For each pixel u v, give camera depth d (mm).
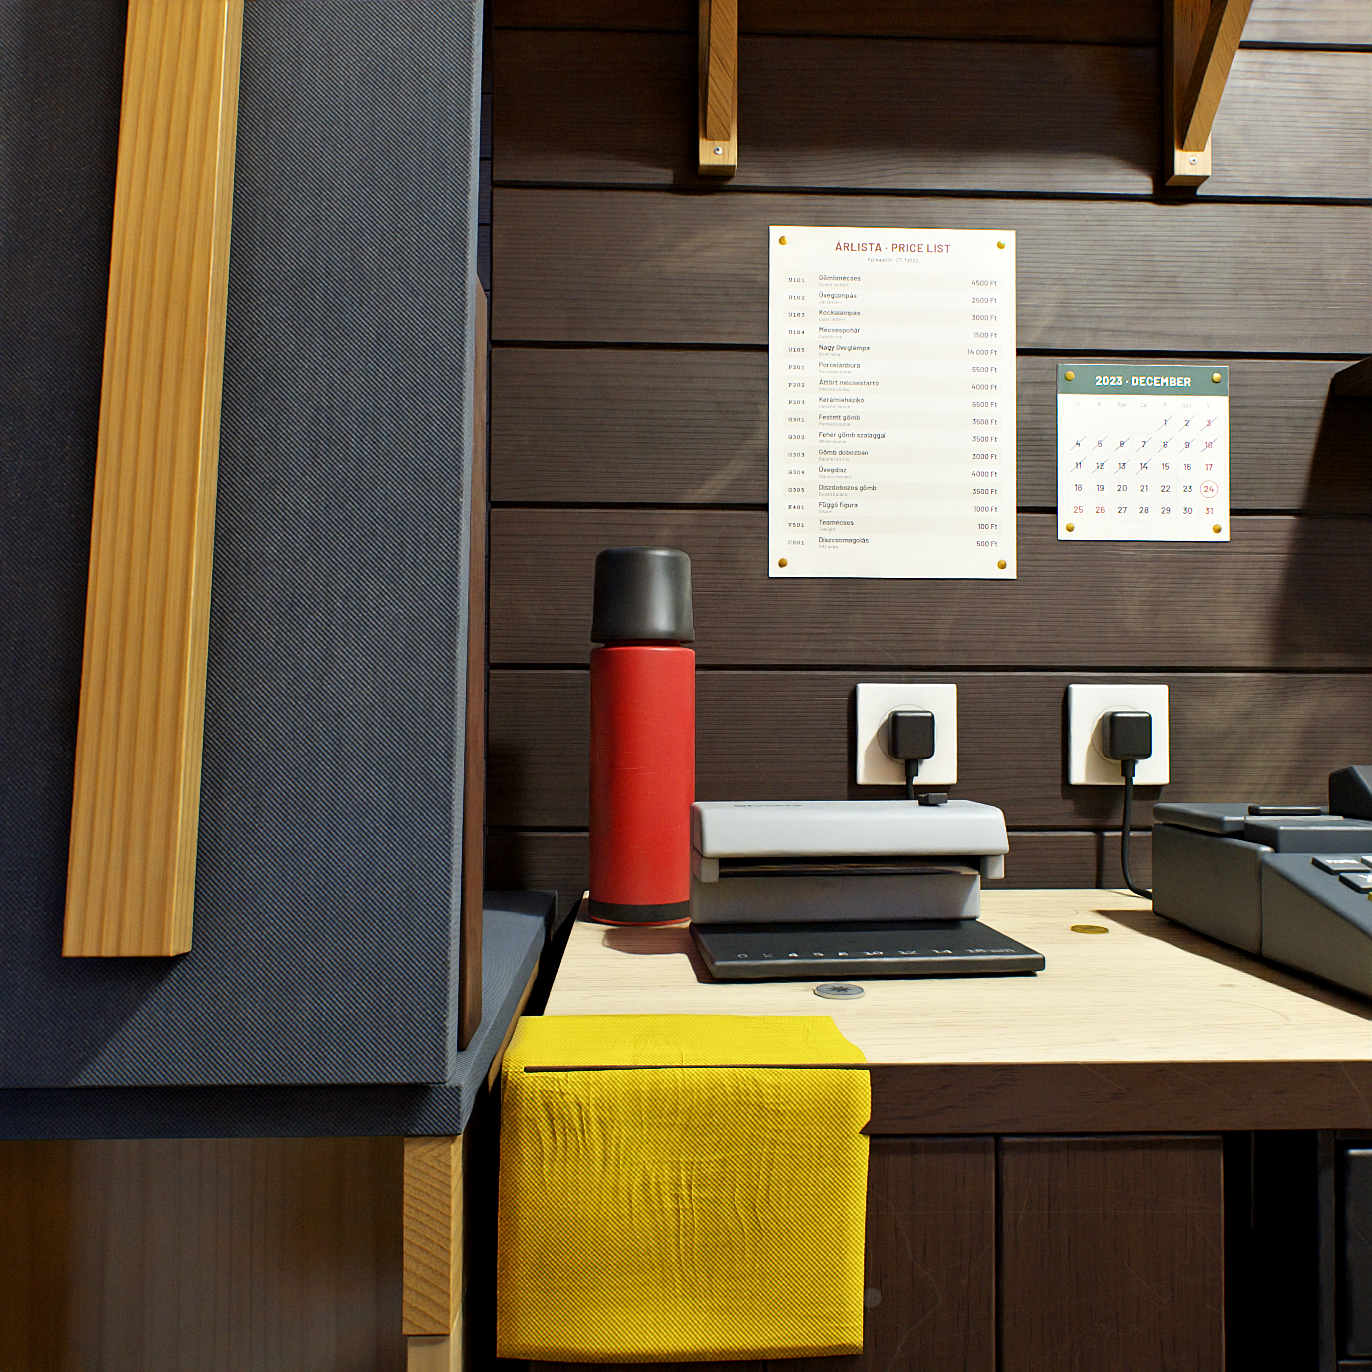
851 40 935
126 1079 412
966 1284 467
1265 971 634
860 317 928
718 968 598
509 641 913
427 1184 439
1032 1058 474
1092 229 939
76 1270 834
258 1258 839
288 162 461
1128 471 934
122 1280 835
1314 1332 479
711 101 888
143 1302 835
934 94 936
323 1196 842
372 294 455
